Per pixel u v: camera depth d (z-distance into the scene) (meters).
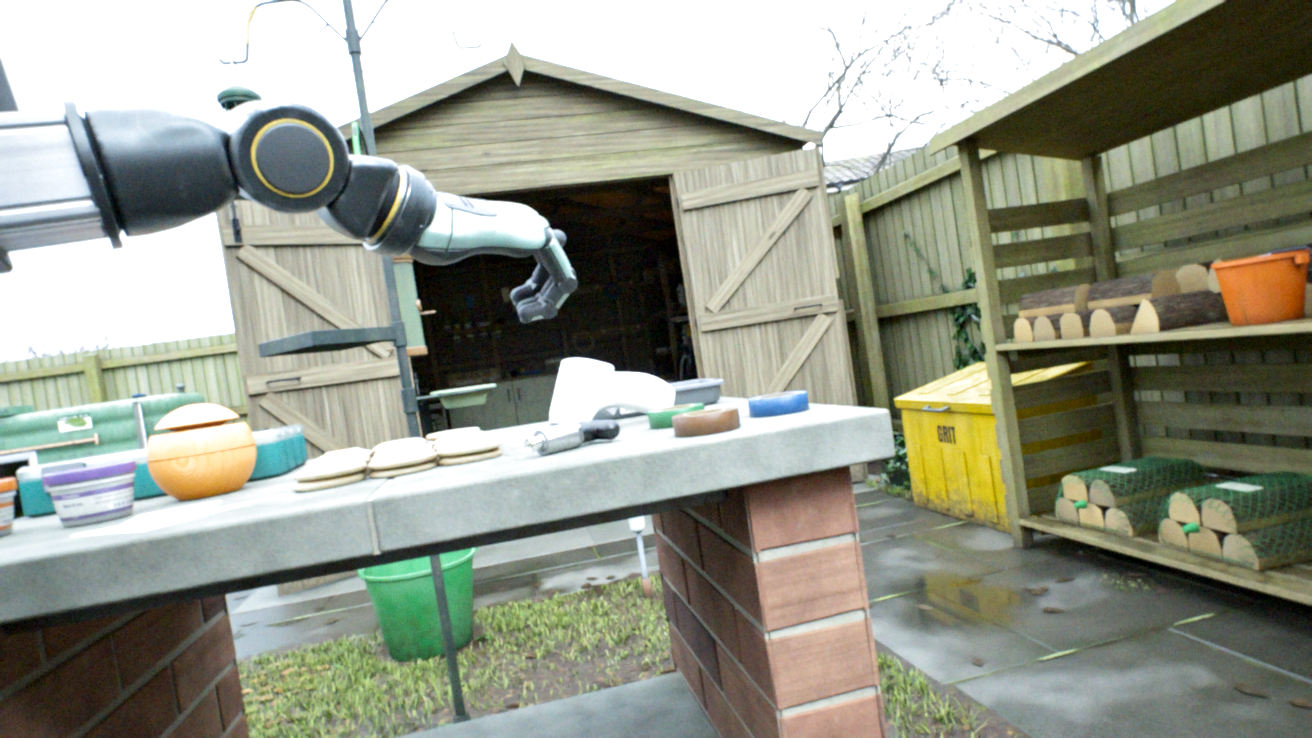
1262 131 2.388
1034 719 1.592
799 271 4.231
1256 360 2.518
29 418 6.330
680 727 1.020
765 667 0.717
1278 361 2.450
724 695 0.907
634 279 7.947
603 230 7.038
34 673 0.660
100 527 0.663
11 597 0.542
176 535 0.564
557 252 0.594
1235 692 1.581
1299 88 2.271
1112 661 1.790
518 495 0.615
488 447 0.756
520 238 0.567
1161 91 2.208
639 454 0.636
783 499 0.703
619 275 7.915
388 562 0.689
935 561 2.714
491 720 1.124
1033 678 1.766
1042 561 2.551
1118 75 2.113
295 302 3.677
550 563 3.503
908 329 4.607
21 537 0.675
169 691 0.883
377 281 3.955
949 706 1.683
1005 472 2.729
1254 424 2.368
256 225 3.571
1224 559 2.009
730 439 0.651
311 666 2.551
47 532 0.684
